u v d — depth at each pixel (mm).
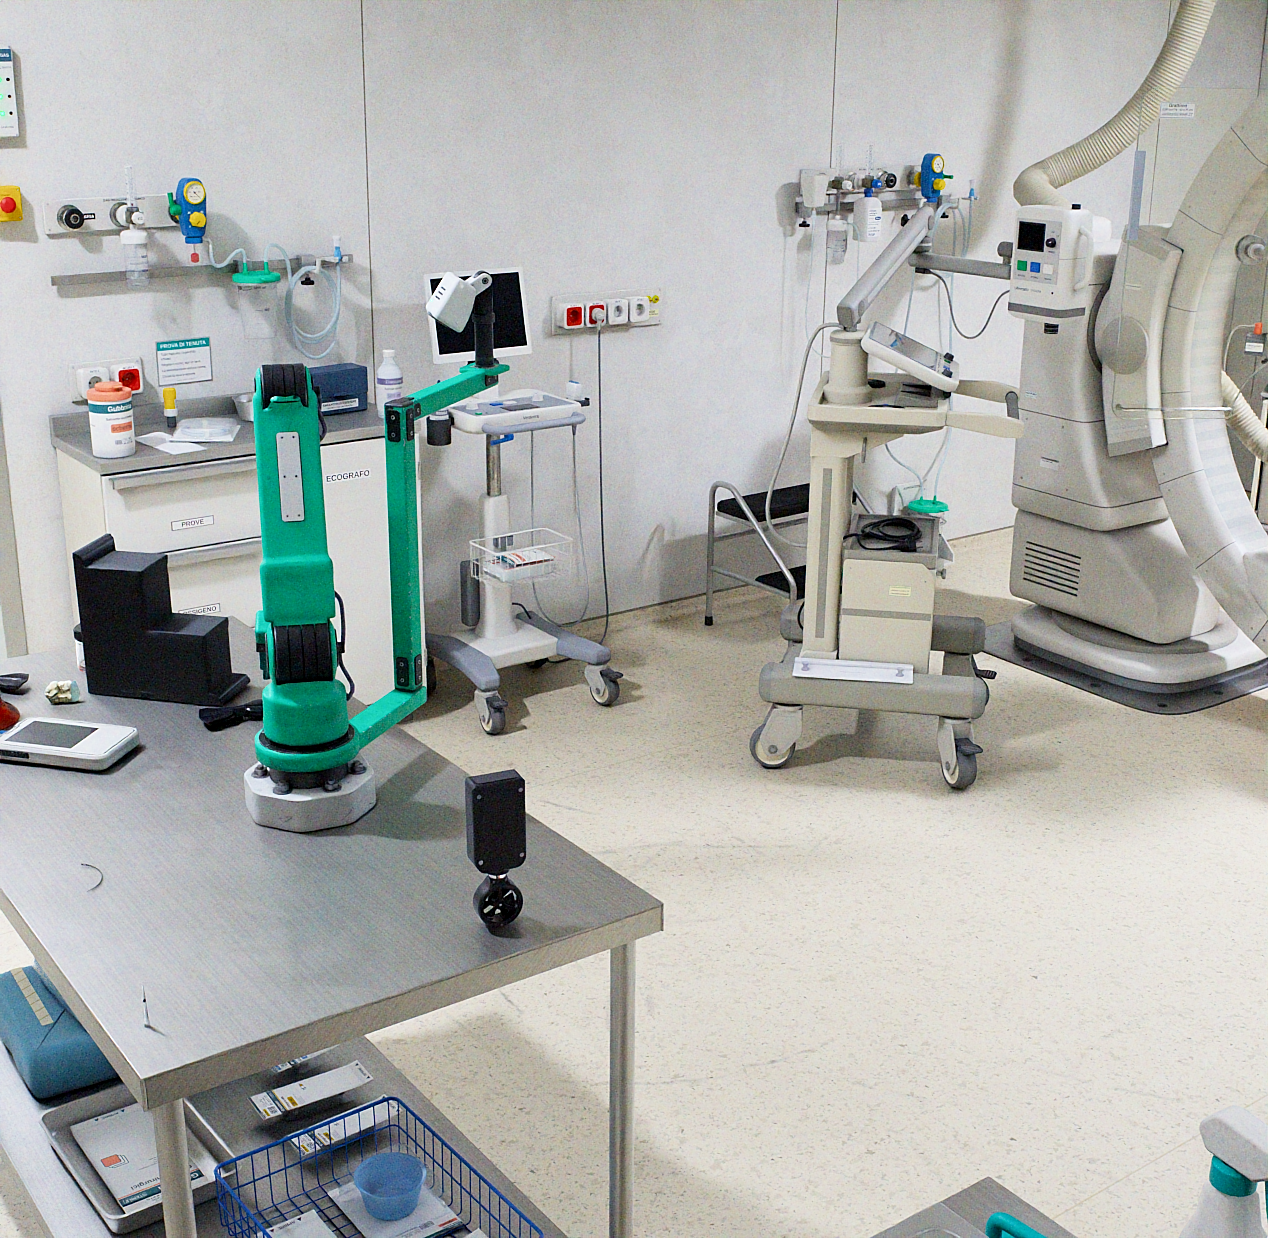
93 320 4380
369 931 1918
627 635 5642
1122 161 6603
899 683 4429
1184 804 4397
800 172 5651
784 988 3515
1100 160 5685
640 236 5340
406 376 4978
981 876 4004
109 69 4229
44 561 4475
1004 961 3626
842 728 4880
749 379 5767
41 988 2745
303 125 4578
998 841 4184
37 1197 2372
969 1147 3000
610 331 5370
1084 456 5227
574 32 4999
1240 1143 1202
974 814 4332
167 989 1791
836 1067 3239
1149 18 6476
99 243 4335
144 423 4508
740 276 5623
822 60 5582
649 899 1999
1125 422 5107
